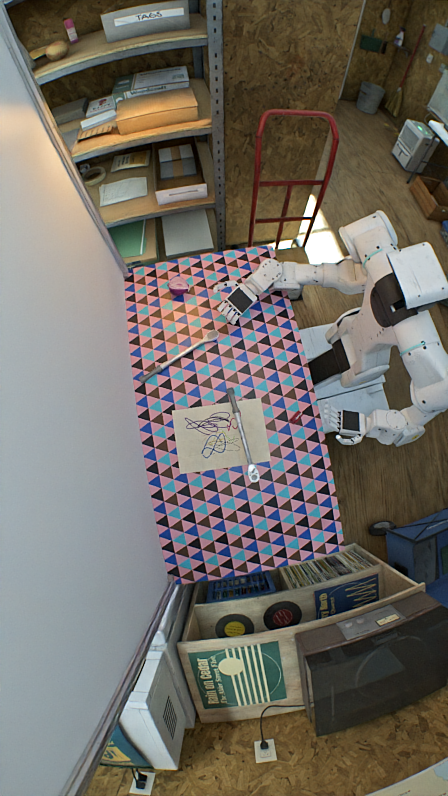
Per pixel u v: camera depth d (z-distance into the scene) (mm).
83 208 697
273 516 932
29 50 429
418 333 562
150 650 740
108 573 502
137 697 497
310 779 372
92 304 723
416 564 1268
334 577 1221
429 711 494
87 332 667
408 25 1112
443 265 1941
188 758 531
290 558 903
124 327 1018
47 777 102
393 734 462
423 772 239
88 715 244
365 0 967
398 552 1221
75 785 113
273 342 1044
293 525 925
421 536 1145
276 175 1367
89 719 240
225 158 1221
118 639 436
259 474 959
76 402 554
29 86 315
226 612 1121
